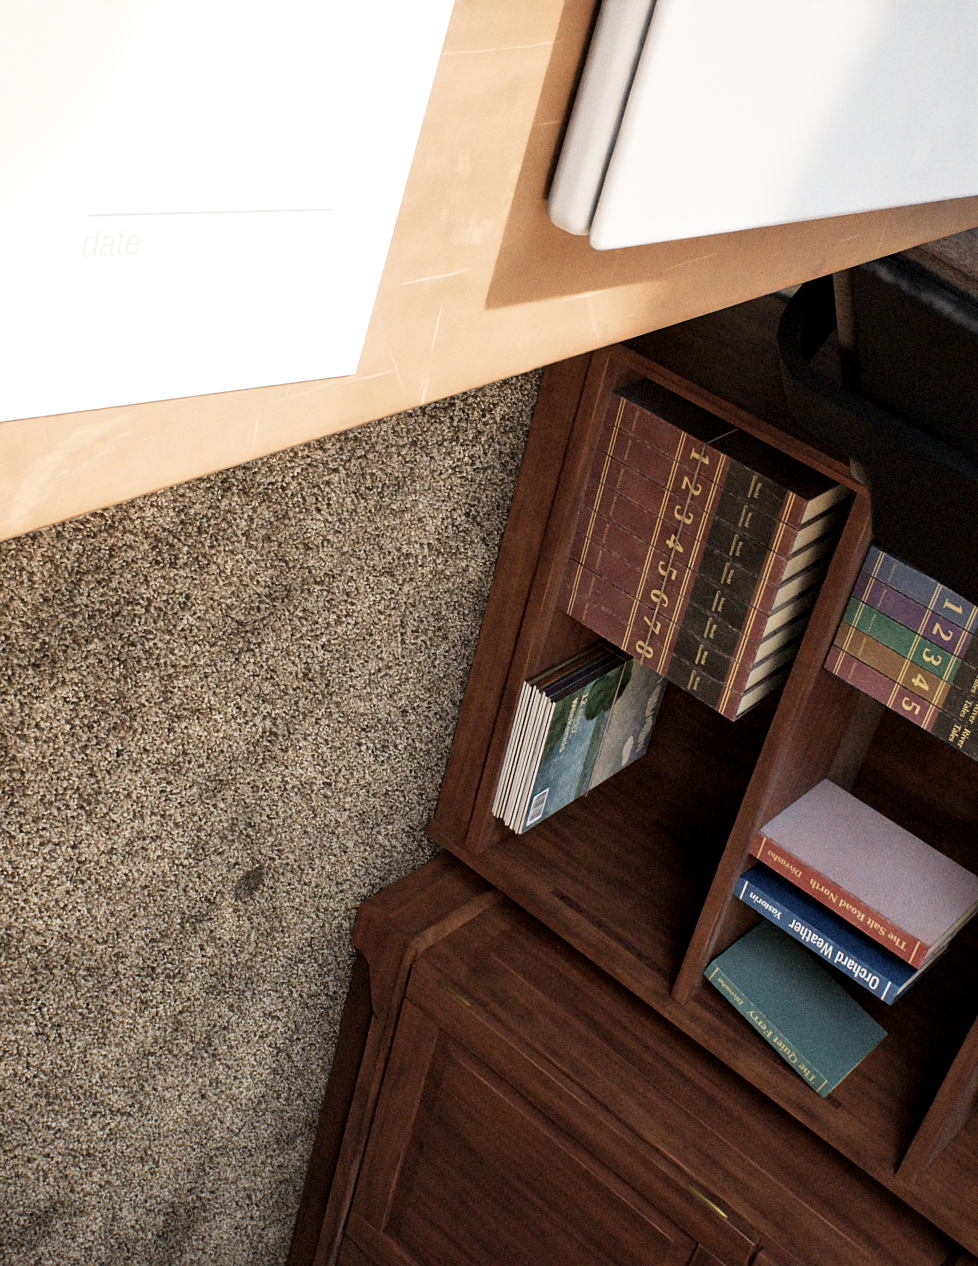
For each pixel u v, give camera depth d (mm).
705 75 397
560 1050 2106
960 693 1721
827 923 1944
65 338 317
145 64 299
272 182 338
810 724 1898
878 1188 2022
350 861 2176
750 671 1884
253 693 1808
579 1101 2051
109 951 1847
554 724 2084
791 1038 2016
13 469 325
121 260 318
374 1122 2346
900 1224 1985
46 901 1716
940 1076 2074
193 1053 2108
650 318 483
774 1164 2020
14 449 323
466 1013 2142
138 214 315
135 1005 1944
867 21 443
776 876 1996
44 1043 1840
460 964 2193
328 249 361
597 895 2219
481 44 367
